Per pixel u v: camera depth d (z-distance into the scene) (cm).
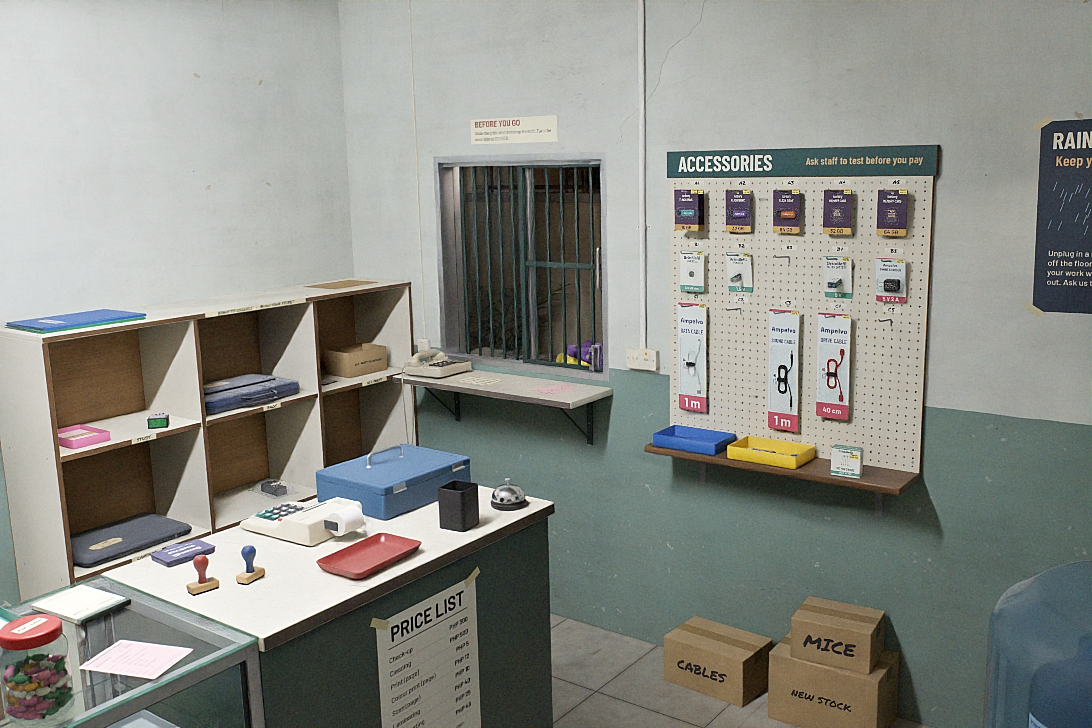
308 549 220.6
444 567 219.1
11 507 324.5
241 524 232.5
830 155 302.3
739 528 344.1
